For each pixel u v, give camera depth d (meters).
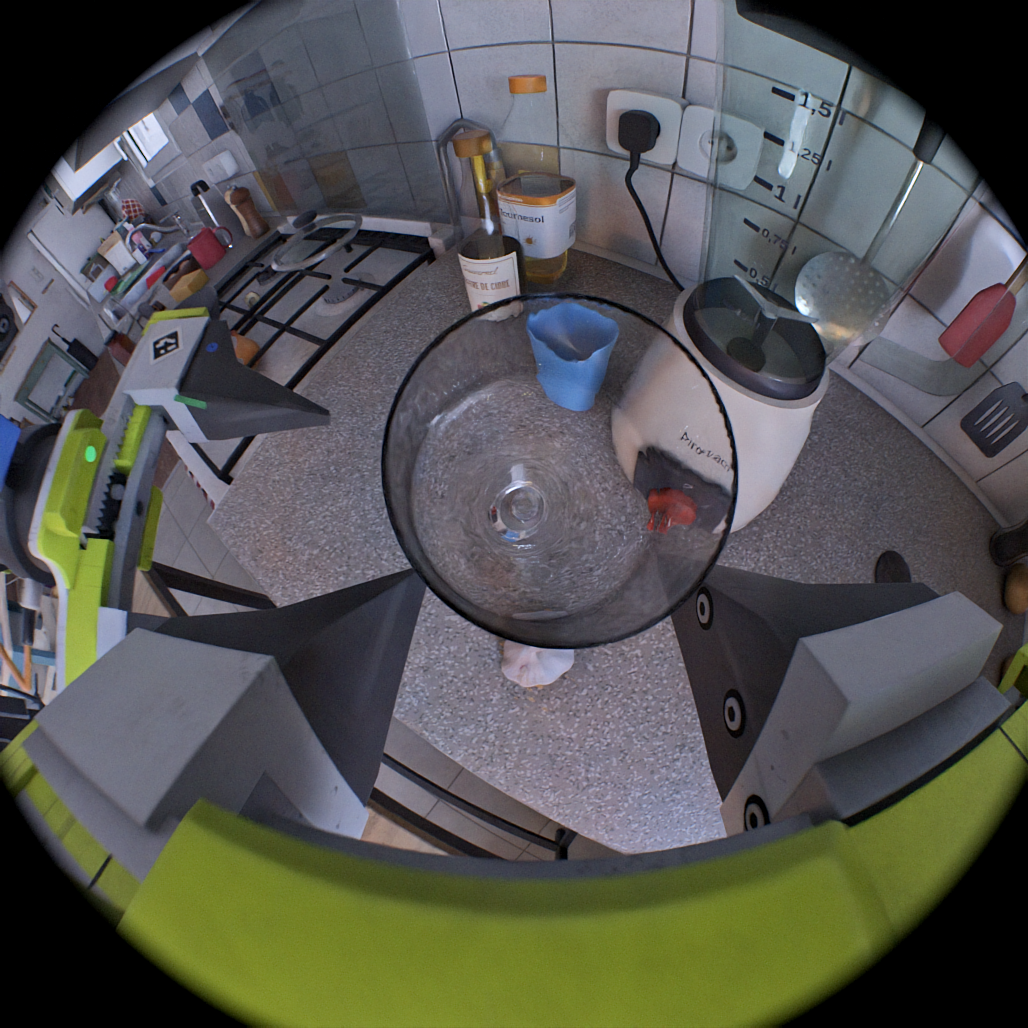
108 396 2.080
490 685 0.295
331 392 0.417
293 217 0.604
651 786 0.252
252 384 0.113
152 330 0.095
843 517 0.307
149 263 0.915
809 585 0.052
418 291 0.466
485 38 0.199
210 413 0.112
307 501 0.370
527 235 0.360
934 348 0.228
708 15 0.094
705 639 0.063
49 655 0.595
